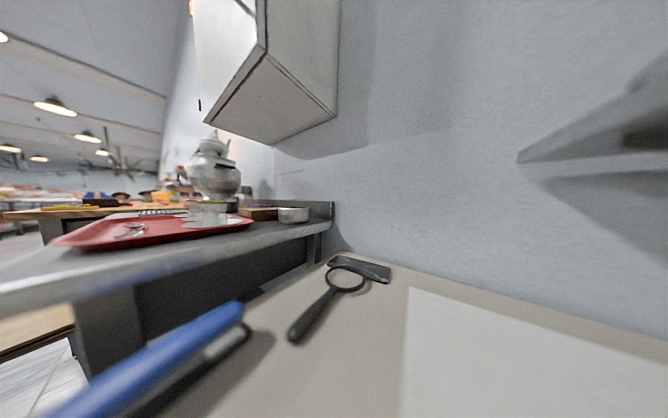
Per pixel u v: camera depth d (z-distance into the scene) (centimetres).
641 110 9.1
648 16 16.9
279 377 12.8
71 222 56.7
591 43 19.1
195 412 10.6
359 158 41.3
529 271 24.0
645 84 9.0
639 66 17.4
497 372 12.8
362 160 40.8
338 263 34.5
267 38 25.0
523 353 14.4
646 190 17.8
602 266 20.0
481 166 26.4
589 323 19.1
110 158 440.0
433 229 31.8
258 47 24.4
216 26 33.7
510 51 23.2
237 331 16.5
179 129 232.9
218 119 46.9
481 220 27.0
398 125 34.3
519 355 14.2
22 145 612.5
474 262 28.1
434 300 21.9
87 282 13.6
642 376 12.7
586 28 19.2
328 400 11.4
